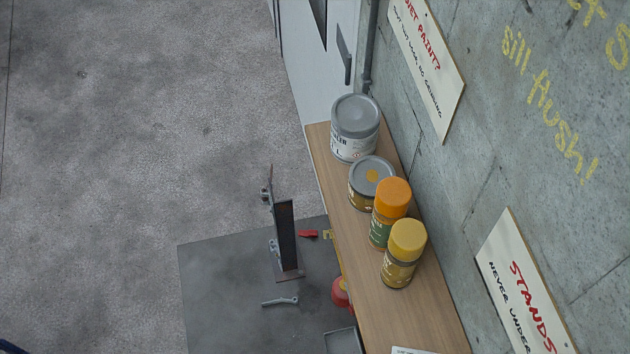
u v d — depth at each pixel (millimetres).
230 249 1827
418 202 1228
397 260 1002
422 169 1152
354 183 1154
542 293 733
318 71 2212
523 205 749
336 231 1196
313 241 1842
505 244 815
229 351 1655
